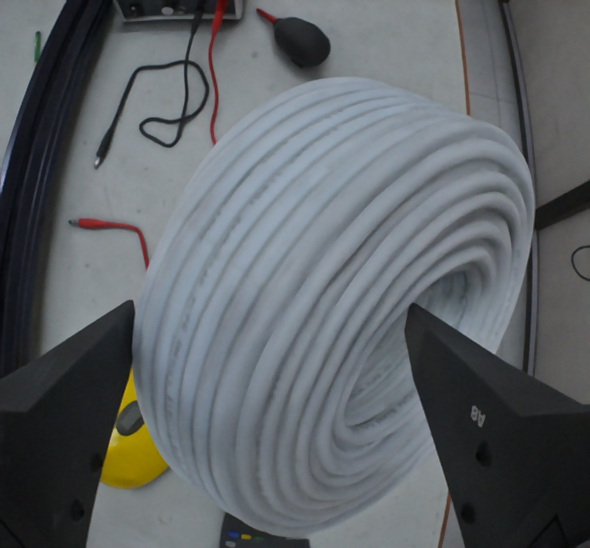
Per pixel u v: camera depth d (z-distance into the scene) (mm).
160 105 476
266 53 493
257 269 96
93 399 94
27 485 63
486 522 83
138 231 452
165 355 109
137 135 470
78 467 85
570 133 1170
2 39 479
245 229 102
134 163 466
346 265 99
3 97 467
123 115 472
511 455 76
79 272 446
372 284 104
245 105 482
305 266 93
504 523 76
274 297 94
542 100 1335
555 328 1224
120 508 414
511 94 1490
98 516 410
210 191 108
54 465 75
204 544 416
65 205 454
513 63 1494
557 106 1237
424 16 517
